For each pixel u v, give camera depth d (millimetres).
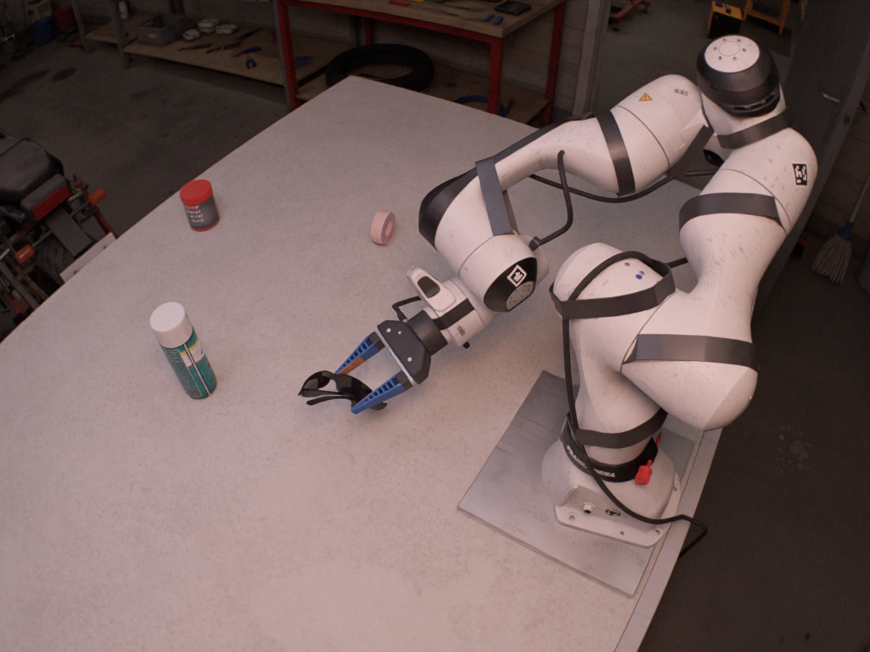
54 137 3173
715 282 522
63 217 1345
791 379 1923
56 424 895
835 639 1271
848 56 1277
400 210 1269
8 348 1007
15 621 650
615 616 707
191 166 2812
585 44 2591
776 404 1853
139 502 810
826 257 2234
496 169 732
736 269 523
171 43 3640
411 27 3090
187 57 3415
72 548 747
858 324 2106
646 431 645
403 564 766
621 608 714
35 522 767
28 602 676
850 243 2392
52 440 873
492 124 1522
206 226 1222
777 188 523
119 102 3417
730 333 510
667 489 749
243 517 806
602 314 567
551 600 728
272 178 1359
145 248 1200
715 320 513
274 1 2627
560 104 2929
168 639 672
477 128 1506
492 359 1003
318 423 917
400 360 805
